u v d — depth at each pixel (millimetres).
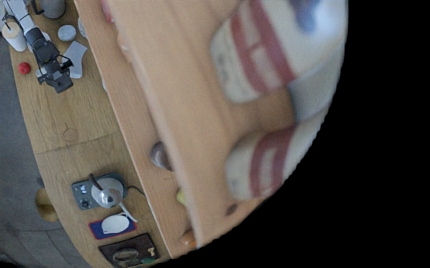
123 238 512
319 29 79
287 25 118
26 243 891
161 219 318
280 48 126
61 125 884
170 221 307
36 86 988
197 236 98
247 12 174
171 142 190
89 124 886
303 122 71
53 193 692
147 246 439
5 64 1977
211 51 241
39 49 672
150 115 504
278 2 129
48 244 916
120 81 560
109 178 703
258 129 175
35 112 917
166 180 395
